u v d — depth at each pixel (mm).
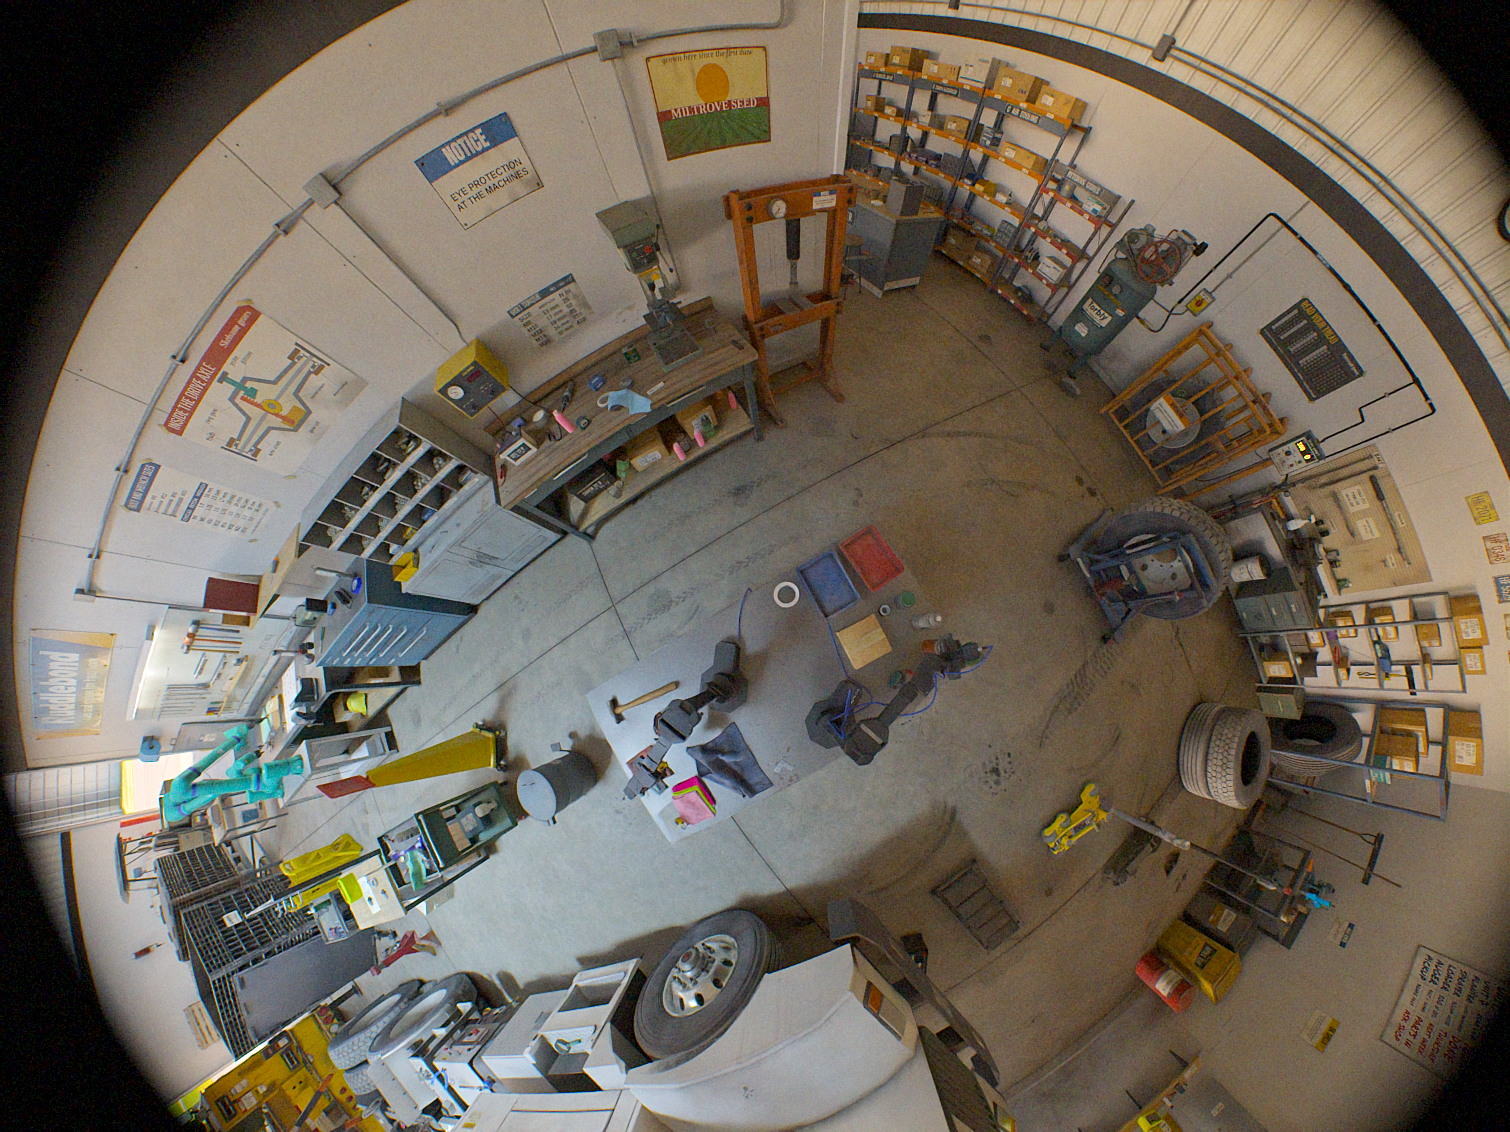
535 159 522
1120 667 2043
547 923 1540
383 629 1342
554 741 1913
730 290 1626
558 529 2127
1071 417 2578
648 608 2136
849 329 2729
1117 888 1588
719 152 822
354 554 1041
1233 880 1334
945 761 1929
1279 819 1359
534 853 1692
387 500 1113
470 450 1347
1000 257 2820
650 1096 461
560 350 1353
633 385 1489
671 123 630
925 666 824
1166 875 1560
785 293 1840
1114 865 1620
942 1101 433
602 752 1914
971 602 2160
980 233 2510
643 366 1522
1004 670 2057
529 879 1630
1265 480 1547
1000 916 1527
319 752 1292
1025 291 2701
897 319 2791
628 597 2151
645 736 1168
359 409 758
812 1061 581
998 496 2341
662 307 1218
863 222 2238
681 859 1760
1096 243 1805
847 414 2476
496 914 1505
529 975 1370
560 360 1406
